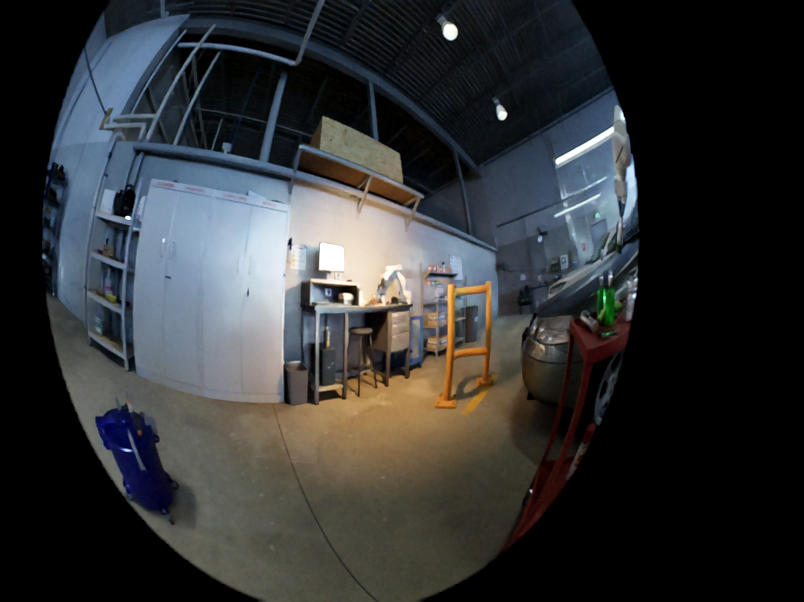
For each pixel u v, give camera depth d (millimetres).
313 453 965
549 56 1473
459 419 1115
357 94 5328
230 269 1691
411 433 1132
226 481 500
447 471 620
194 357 1322
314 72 4652
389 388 2074
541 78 2442
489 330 1672
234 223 1788
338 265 2429
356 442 1110
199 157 2052
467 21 2494
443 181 9371
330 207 2909
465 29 2714
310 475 749
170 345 1207
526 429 527
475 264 5107
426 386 1959
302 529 353
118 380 547
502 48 2577
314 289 2524
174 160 1846
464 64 3456
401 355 2661
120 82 1084
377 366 2783
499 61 2932
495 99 3706
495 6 1690
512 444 507
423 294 3505
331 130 2684
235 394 1441
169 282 1332
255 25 2991
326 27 3408
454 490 451
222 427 969
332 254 2419
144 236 1228
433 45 3474
